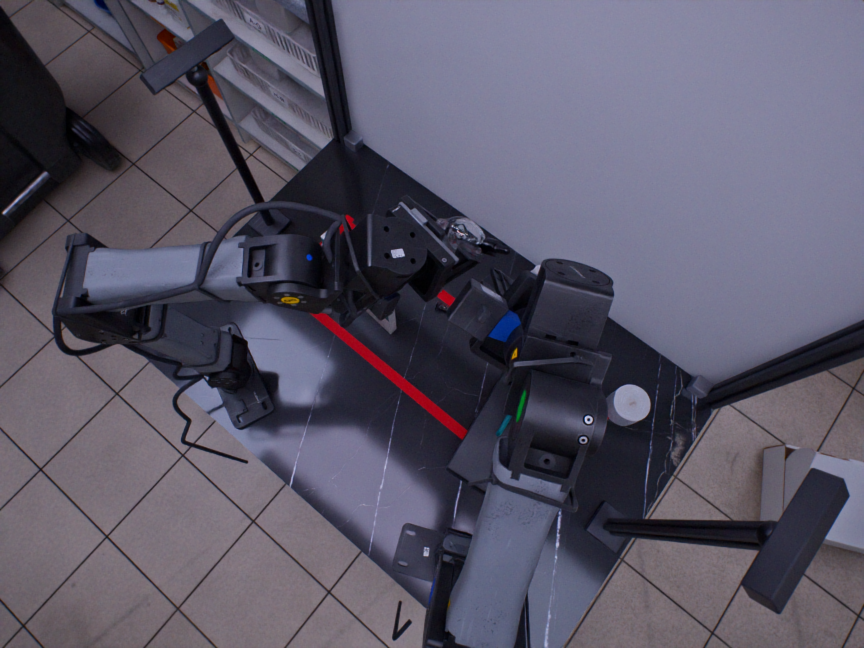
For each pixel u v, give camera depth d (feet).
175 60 2.269
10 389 5.863
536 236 3.319
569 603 2.974
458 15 2.367
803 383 5.959
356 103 3.514
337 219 1.863
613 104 2.188
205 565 5.343
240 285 1.949
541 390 1.348
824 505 1.548
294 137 6.447
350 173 3.800
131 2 5.790
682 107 1.996
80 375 5.917
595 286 1.455
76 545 5.389
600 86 2.163
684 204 2.346
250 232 3.652
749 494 5.594
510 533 1.446
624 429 3.269
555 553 3.052
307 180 3.780
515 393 1.533
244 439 3.231
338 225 1.867
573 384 1.381
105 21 6.974
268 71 5.595
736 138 1.949
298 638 5.154
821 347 2.349
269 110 5.552
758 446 5.745
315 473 3.174
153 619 5.193
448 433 3.252
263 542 5.412
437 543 3.031
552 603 2.974
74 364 5.954
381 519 3.100
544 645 2.911
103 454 5.661
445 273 2.135
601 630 5.197
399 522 3.095
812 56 1.590
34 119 5.502
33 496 5.528
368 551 3.047
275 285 1.829
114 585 5.281
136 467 5.624
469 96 2.731
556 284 1.447
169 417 5.786
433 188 3.709
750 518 5.522
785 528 1.563
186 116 6.969
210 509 5.503
